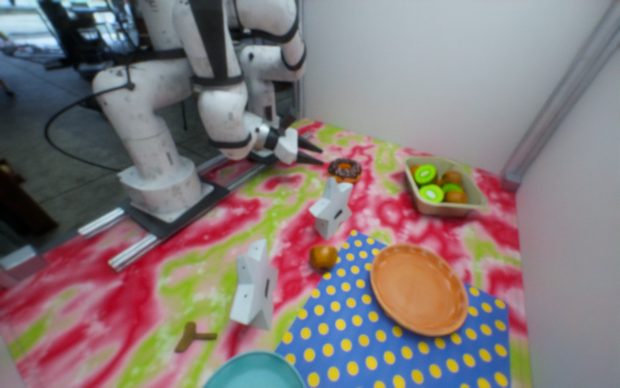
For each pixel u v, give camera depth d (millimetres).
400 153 793
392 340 350
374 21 681
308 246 483
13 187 1158
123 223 514
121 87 362
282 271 437
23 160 1870
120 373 312
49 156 1927
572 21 487
